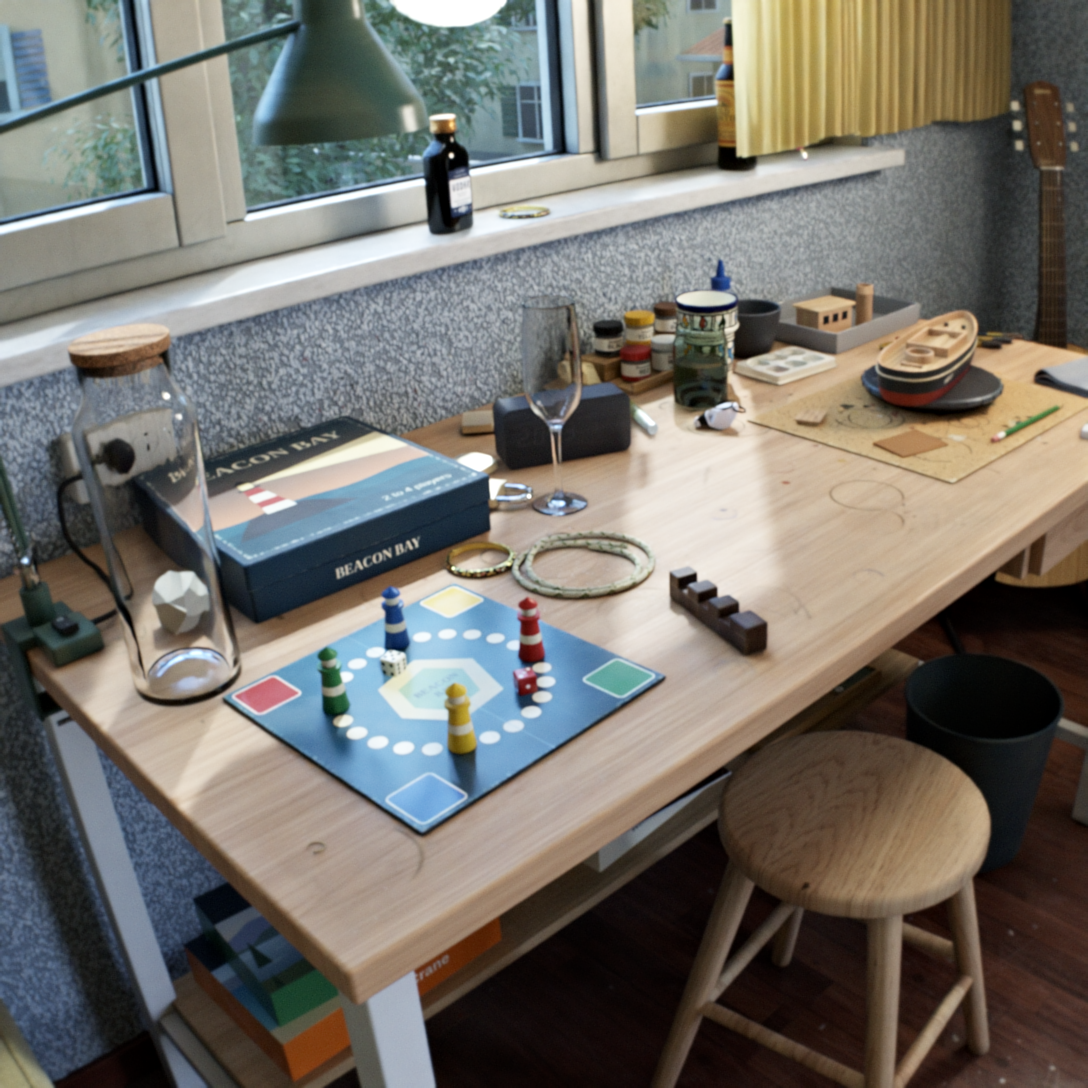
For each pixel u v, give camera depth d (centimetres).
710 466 130.3
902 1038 146.2
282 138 87.3
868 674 190.8
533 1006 156.5
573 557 111.9
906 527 113.7
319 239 139.8
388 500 111.3
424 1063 78.0
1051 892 168.0
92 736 92.0
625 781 80.5
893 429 136.9
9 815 124.2
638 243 166.5
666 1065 135.9
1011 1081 137.5
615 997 157.1
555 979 160.9
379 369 142.5
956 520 114.5
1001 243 242.2
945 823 118.7
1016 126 208.9
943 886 110.6
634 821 80.2
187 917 145.6
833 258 200.4
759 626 93.5
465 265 146.6
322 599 107.0
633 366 153.9
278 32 87.2
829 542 111.7
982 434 134.2
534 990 159.2
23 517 116.5
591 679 91.8
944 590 103.6
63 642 97.9
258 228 133.8
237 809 79.6
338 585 107.8
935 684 181.6
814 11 169.8
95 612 106.9
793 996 154.9
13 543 98.5
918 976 155.9
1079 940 158.4
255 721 89.0
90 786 120.3
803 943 163.8
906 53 188.5
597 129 165.0
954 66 201.6
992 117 225.7
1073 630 235.9
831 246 199.0
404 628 97.3
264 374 131.7
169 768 84.2
